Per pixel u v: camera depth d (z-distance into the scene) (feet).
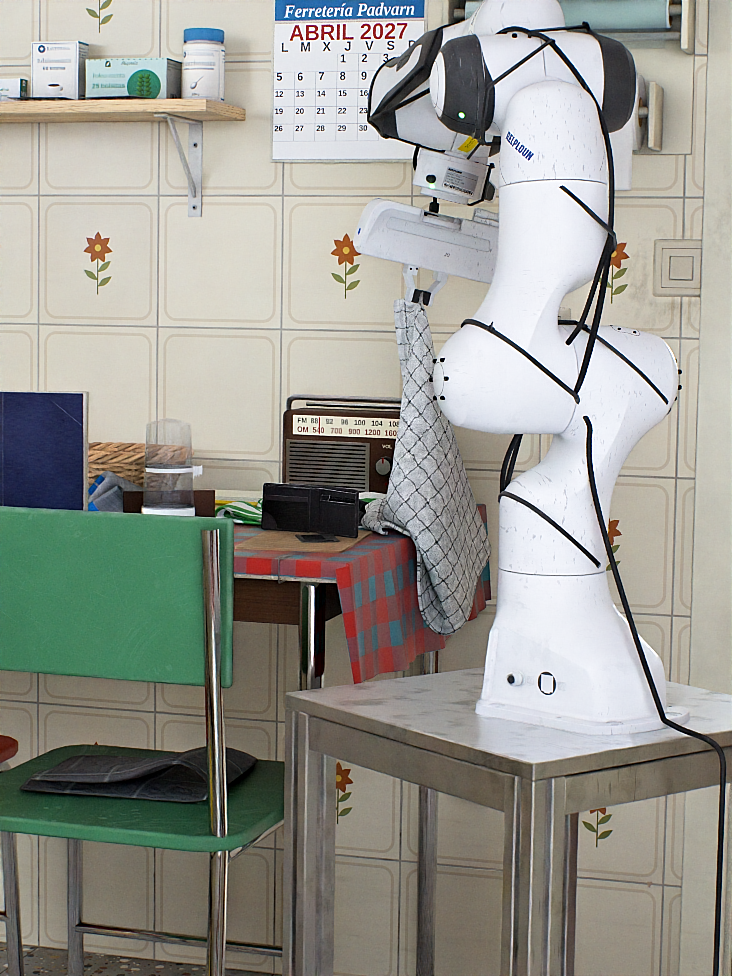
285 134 10.109
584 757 6.202
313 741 6.978
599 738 6.438
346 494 8.459
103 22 10.348
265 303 10.235
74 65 10.220
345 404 9.964
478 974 10.223
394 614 8.247
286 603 8.040
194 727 10.535
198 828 7.710
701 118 9.565
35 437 8.457
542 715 6.629
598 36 7.104
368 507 9.021
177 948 10.668
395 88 8.076
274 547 8.118
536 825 6.106
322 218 10.116
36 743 10.793
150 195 10.356
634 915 9.977
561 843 6.175
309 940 7.079
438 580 8.611
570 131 6.714
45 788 8.206
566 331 6.775
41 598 7.711
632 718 6.590
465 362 6.634
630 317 9.737
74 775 8.167
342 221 10.089
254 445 10.315
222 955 7.623
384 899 10.328
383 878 10.320
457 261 8.762
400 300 8.878
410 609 8.567
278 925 10.500
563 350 6.699
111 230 10.431
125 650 7.624
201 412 10.379
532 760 6.124
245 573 7.879
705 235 9.567
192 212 10.288
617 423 6.755
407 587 8.537
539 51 6.962
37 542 7.696
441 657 9.894
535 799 6.095
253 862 10.508
